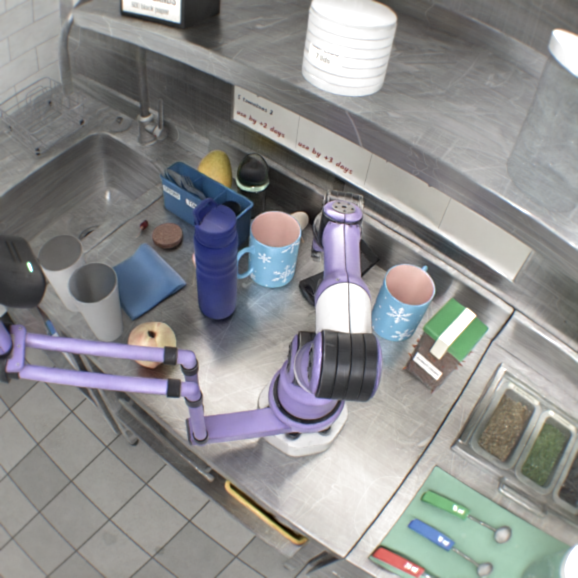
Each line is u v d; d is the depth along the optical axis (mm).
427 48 596
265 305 999
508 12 568
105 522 1497
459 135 473
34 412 1708
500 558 707
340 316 476
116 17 599
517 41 587
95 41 1231
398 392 908
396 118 477
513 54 603
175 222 1111
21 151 1245
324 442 792
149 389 564
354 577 935
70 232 1334
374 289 1045
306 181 1076
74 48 1319
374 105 488
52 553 1373
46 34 1275
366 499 781
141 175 1308
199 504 1588
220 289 886
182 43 553
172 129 1248
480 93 537
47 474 1568
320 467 812
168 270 1011
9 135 1287
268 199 1176
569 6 487
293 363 668
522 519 757
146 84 1139
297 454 811
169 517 1545
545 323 888
